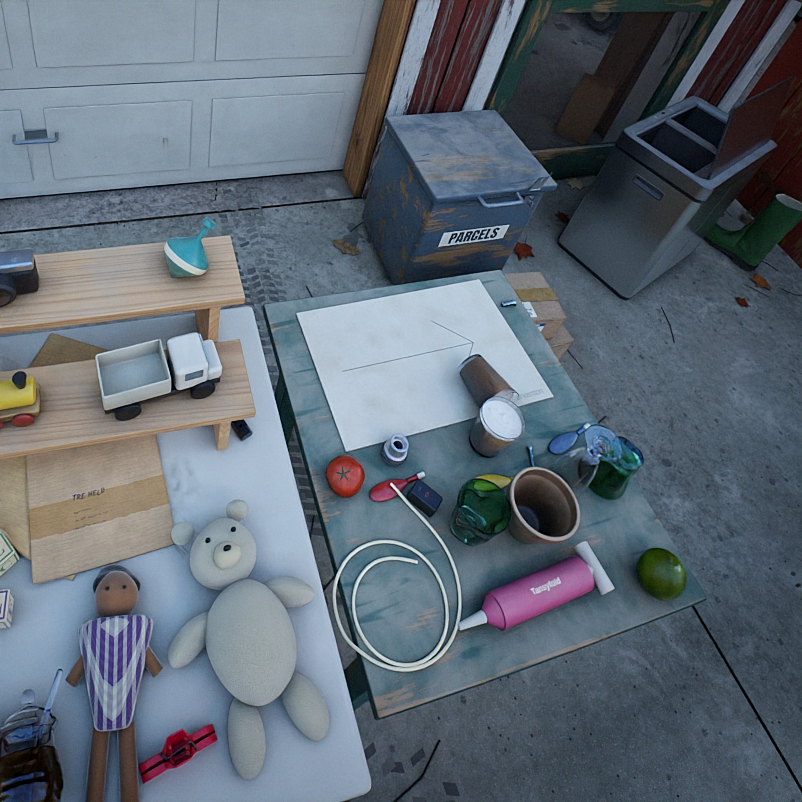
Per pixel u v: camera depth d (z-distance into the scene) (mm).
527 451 1123
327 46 2312
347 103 2526
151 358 992
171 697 787
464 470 1085
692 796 1254
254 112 2432
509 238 2172
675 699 1395
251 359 1194
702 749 1321
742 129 1999
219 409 986
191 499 985
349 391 1178
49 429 930
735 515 1755
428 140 2112
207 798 713
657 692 1404
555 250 2538
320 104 2488
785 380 2146
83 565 889
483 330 1321
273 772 739
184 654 793
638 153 2151
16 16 1948
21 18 1956
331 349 1246
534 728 1335
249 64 2285
